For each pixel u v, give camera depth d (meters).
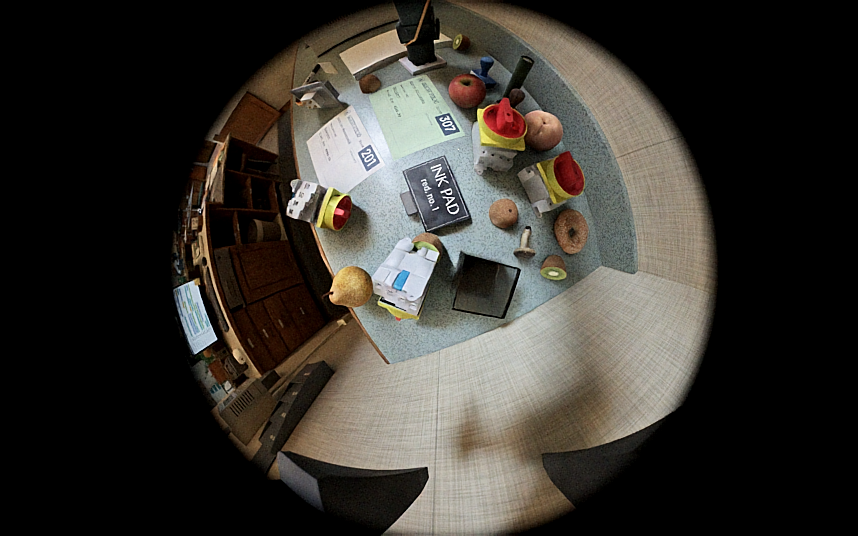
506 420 0.121
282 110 0.721
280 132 0.858
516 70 0.119
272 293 0.751
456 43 0.137
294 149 0.215
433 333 0.300
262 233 0.780
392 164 0.237
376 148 0.229
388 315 0.293
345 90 0.186
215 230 0.388
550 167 0.160
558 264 0.225
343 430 0.153
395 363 0.321
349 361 0.399
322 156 0.226
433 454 0.105
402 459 0.102
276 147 0.905
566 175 0.156
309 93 0.129
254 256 0.655
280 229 1.002
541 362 0.174
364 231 0.261
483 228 0.260
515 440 0.094
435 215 0.241
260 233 0.757
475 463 0.083
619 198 0.160
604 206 0.203
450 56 0.168
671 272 0.092
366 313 0.293
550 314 0.251
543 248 0.266
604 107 0.088
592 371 0.114
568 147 0.211
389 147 0.229
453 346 0.306
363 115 0.210
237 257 0.500
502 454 0.084
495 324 0.296
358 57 0.137
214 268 0.299
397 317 0.235
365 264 0.273
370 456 0.106
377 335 0.303
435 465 0.090
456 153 0.234
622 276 0.199
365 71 0.164
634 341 0.098
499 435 0.107
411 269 0.193
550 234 0.260
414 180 0.230
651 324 0.090
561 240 0.246
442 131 0.223
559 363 0.155
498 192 0.247
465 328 0.298
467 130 0.223
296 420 0.158
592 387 0.098
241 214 0.577
